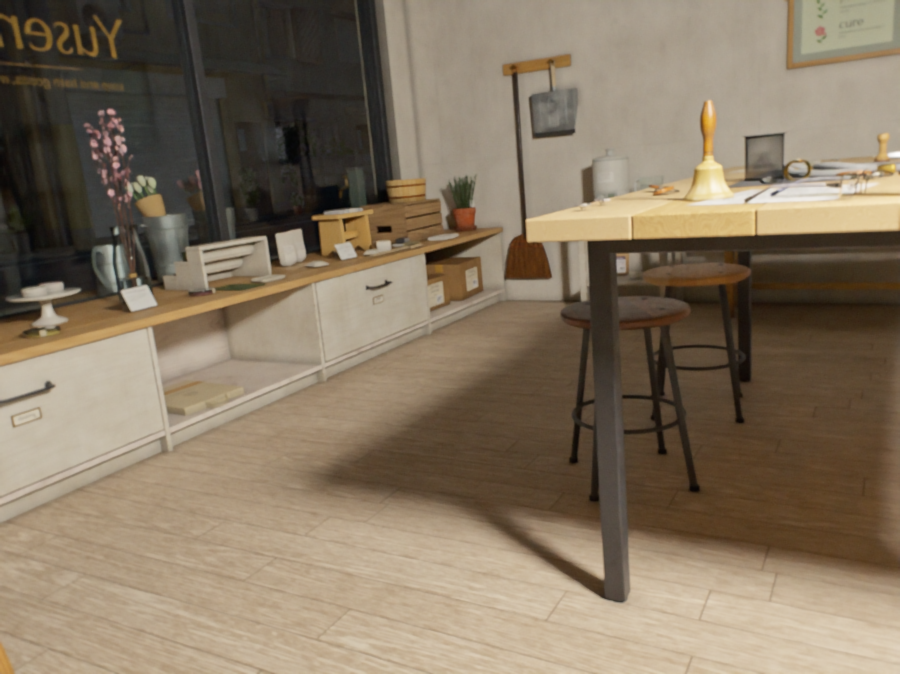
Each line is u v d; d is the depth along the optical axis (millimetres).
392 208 4007
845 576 1475
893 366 2728
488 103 4419
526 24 4205
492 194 4539
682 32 3832
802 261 3805
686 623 1369
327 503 1994
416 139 4694
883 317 3436
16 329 2377
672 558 1585
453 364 3272
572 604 1454
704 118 1264
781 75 3665
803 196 1162
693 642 1316
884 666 1225
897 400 2389
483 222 4611
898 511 1706
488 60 4359
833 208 995
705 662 1264
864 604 1385
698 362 2982
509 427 2440
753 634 1325
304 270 3258
